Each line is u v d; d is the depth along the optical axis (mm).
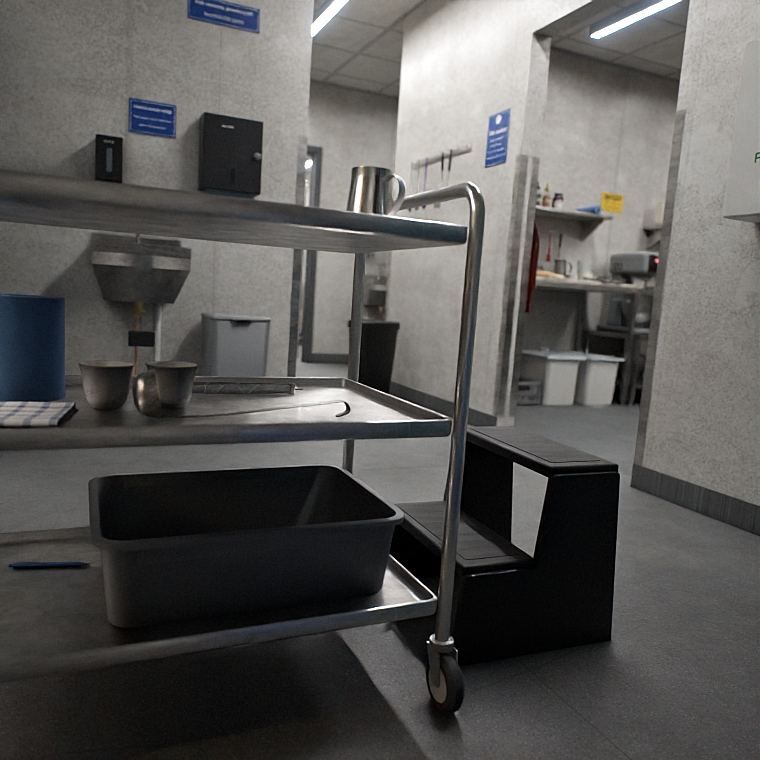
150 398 1029
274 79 3293
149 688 1181
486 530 1514
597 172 5454
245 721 1109
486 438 1580
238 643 1015
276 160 3357
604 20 4548
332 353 6776
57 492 2209
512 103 3533
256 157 3159
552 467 1344
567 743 1107
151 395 1029
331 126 6415
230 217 916
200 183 3157
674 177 2566
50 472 2426
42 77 2894
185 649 982
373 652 1350
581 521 1378
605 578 1428
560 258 5434
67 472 2439
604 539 1409
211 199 900
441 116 4229
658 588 1757
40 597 1115
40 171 2944
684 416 2521
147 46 3042
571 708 1205
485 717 1162
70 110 2956
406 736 1098
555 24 3265
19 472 2401
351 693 1206
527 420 4186
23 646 966
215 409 1184
